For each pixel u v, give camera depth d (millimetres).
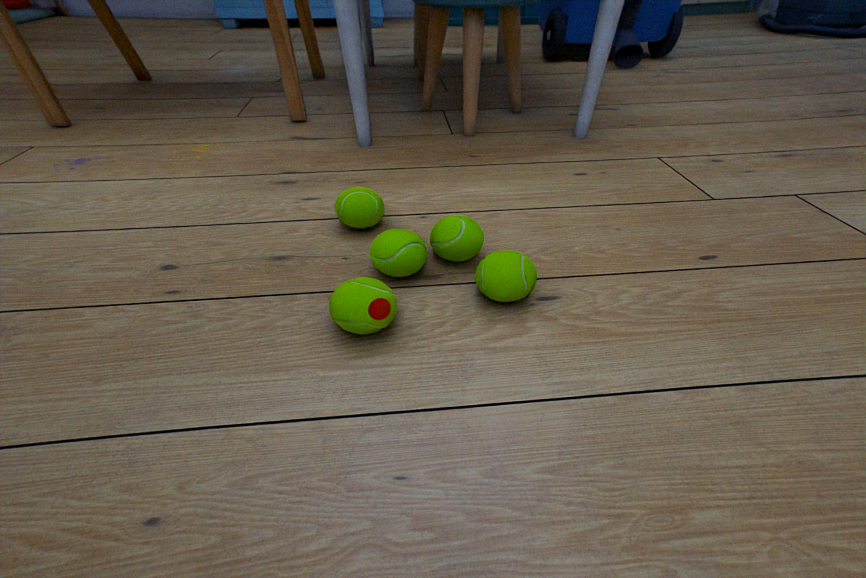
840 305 491
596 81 840
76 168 810
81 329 469
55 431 371
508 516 311
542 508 315
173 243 605
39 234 625
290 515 313
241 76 1395
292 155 860
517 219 651
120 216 666
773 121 998
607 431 365
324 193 725
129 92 1232
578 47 1762
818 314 479
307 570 286
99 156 857
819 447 353
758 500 320
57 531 309
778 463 342
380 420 375
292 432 367
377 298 422
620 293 511
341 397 395
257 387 405
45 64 1488
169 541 301
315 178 773
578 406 385
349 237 614
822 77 1294
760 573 284
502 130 970
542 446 354
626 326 466
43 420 380
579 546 295
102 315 487
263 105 1136
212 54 1674
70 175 785
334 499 322
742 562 289
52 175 785
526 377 412
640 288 518
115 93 1222
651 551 293
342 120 1035
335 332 462
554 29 1458
